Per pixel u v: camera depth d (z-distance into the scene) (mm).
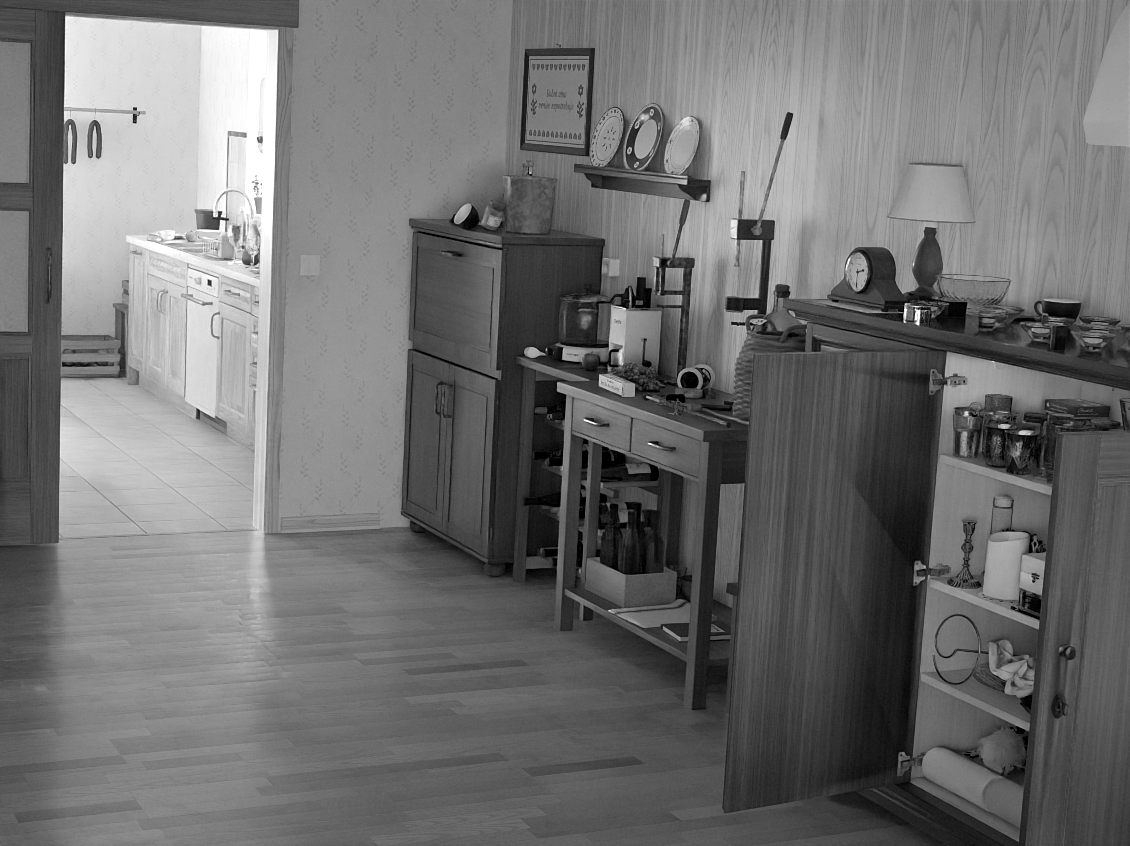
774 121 6301
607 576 6574
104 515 8170
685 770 5365
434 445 7846
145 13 7375
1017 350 4424
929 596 4866
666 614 6414
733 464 5855
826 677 4716
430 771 5246
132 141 12228
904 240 5683
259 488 8031
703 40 6695
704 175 6709
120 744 5328
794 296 6216
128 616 6625
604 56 7359
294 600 6954
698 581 5861
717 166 6629
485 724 5672
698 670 5902
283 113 7738
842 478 4640
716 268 6650
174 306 10787
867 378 4631
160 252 10951
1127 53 1081
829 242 6032
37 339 7423
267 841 4691
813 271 6115
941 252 5527
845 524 4669
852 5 5894
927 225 5283
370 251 7998
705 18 6680
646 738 5623
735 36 6506
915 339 4803
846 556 4687
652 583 6520
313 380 7982
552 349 7161
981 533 4905
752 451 4486
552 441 7436
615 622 6375
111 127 12157
